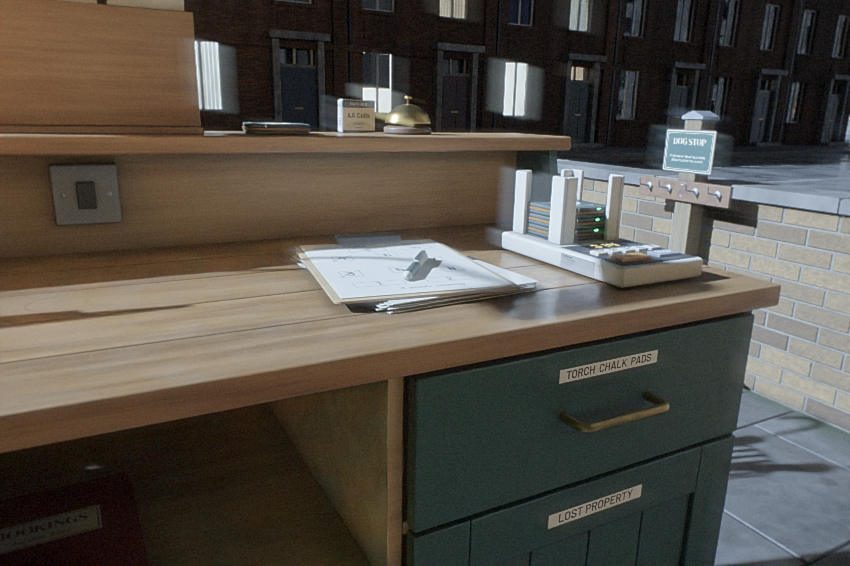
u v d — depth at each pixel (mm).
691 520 888
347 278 775
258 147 926
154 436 992
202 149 891
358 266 836
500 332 646
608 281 822
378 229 1172
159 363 546
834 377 2490
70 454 936
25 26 823
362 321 667
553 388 700
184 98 931
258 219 1063
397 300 706
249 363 550
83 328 627
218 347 585
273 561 724
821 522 1906
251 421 1046
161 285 783
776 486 2089
